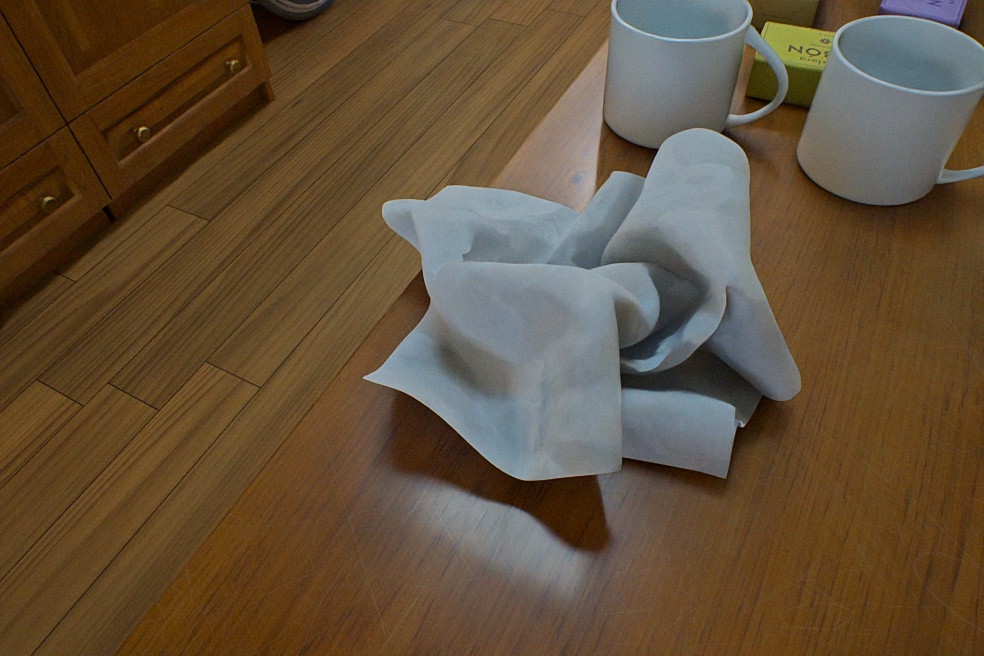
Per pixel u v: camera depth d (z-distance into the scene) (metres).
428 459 0.331
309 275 1.510
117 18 1.440
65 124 1.417
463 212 0.363
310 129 1.865
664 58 0.422
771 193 0.442
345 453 0.335
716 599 0.283
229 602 0.291
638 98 0.451
